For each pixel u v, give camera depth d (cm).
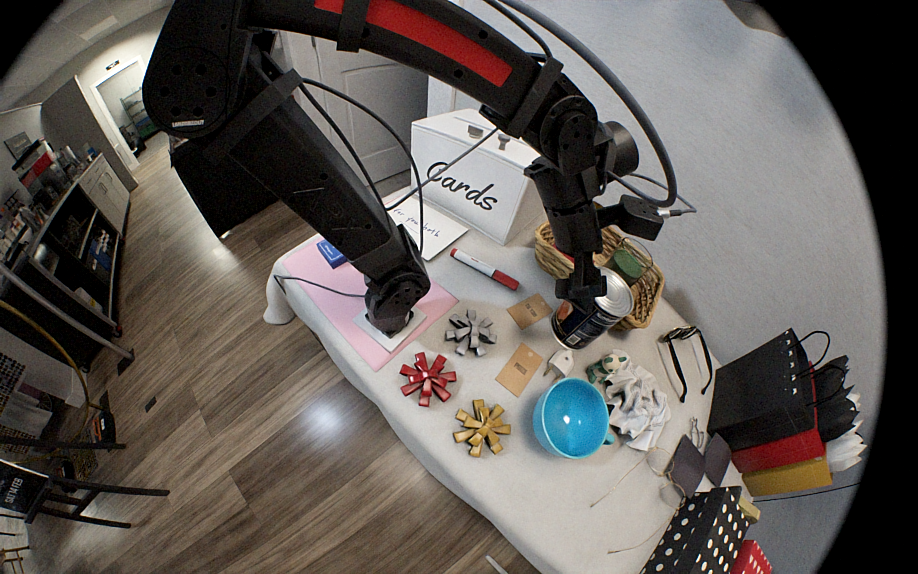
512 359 37.4
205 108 8.0
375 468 93.7
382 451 97.0
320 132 15.7
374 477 91.9
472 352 38.2
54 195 75.2
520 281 44.6
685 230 33.3
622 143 16.1
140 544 61.0
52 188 71.7
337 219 19.3
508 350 38.3
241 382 109.1
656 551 20.1
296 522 81.3
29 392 58.0
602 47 22.5
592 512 26.0
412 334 39.5
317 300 42.4
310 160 14.3
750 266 23.2
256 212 167.0
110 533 57.8
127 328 122.4
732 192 20.6
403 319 36.2
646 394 31.4
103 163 147.6
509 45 9.2
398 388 35.7
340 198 17.6
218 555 68.8
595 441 26.4
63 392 76.3
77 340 88.5
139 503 72.5
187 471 86.0
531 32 7.9
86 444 58.4
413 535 80.8
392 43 8.8
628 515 24.8
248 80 8.4
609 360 30.6
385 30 8.1
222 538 73.3
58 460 67.2
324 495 87.6
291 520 81.5
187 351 115.8
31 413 49.3
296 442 97.5
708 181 23.8
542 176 20.8
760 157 12.2
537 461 30.3
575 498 27.3
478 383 35.9
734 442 23.1
